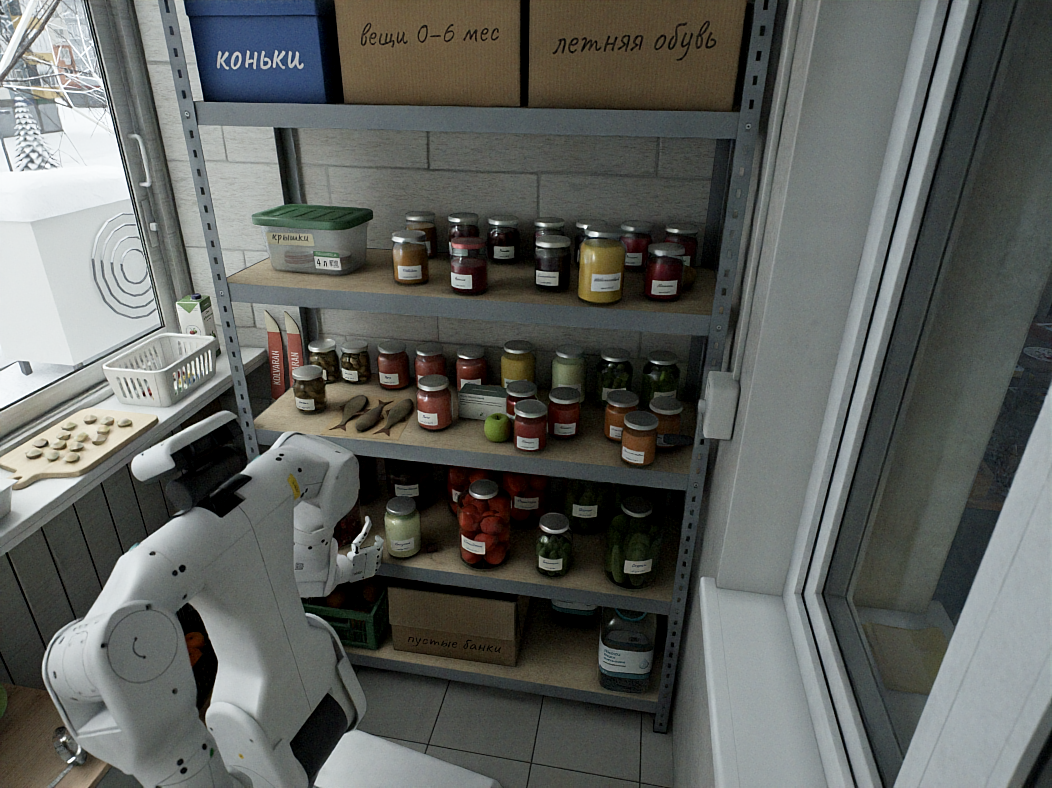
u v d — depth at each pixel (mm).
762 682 1163
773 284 1095
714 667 1192
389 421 1787
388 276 1656
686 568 1691
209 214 1515
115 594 820
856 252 1051
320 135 1815
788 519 1278
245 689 1026
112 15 1756
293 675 1076
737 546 1325
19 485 1410
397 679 2122
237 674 1037
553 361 1875
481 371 1920
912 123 908
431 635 2023
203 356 1871
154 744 769
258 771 1040
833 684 1060
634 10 1227
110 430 1614
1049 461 544
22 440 1566
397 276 1577
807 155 1005
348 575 1697
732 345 1451
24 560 1580
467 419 1820
